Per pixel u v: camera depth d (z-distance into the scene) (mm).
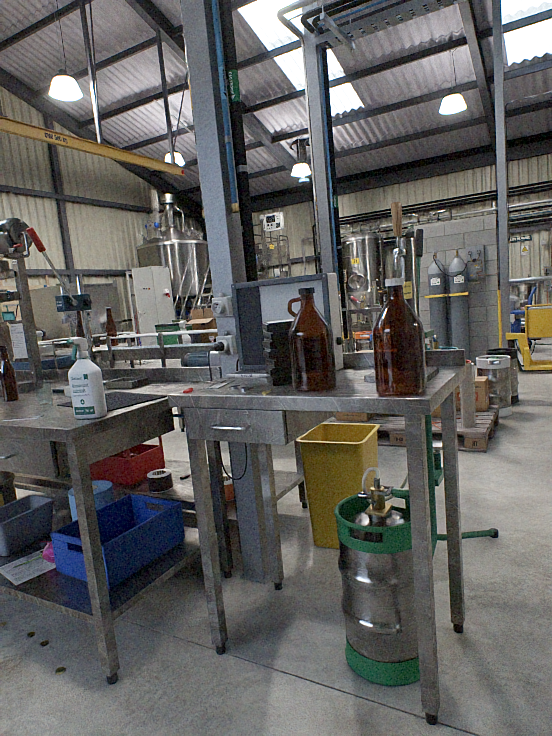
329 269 4468
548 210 11594
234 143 1974
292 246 14877
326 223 4410
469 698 1424
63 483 2637
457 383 1473
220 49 1826
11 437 1611
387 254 13552
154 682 1599
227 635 1712
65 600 1749
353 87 10277
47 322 8323
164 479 2697
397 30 8813
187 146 12807
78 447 1496
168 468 3094
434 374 1439
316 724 1386
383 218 13442
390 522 1515
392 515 1557
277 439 1414
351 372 1657
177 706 1494
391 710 1408
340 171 13553
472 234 6731
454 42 8895
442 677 1509
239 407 1441
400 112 11009
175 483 2816
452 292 6746
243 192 1926
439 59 9432
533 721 1331
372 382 1442
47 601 1757
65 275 11816
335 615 1847
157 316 11336
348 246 12605
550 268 11612
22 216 10901
